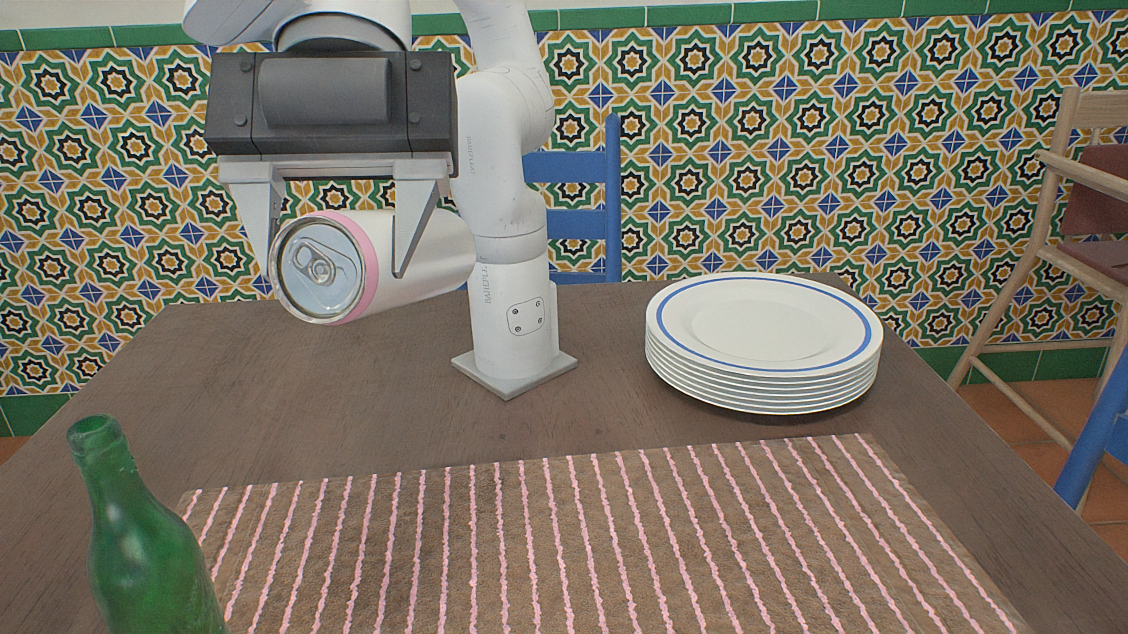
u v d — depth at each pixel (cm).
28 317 190.2
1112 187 141.4
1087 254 160.1
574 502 63.7
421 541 60.0
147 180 175.7
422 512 63.2
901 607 52.5
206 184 176.9
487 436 73.6
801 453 68.9
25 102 166.3
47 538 62.3
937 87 175.5
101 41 160.7
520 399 79.5
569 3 163.7
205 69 165.1
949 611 52.0
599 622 52.2
